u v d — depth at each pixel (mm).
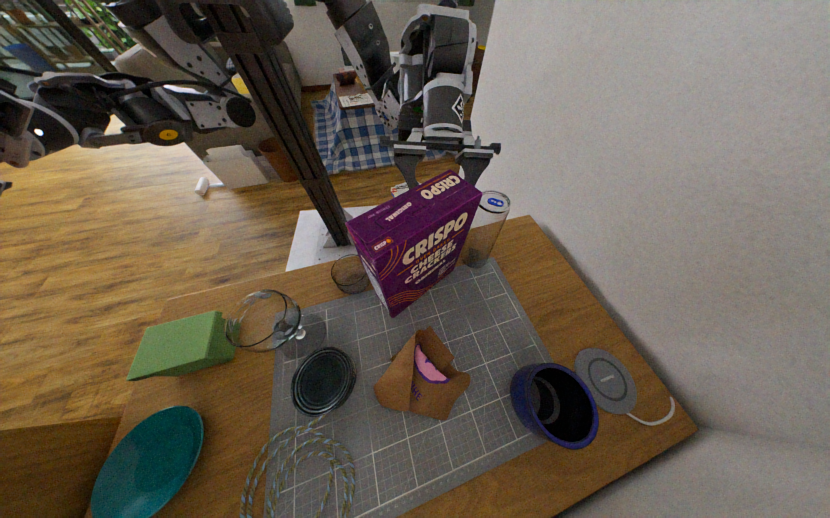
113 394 924
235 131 1521
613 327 380
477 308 386
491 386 319
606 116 348
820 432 226
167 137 375
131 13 301
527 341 357
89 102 315
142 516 226
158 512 241
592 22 336
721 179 250
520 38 471
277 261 1324
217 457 267
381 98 423
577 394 272
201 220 1482
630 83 309
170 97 372
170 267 1273
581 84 373
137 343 1039
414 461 270
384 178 1817
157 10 315
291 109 427
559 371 280
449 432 287
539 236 492
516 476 268
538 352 348
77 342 1031
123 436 275
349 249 826
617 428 299
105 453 272
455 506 252
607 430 298
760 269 239
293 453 266
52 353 1001
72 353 1004
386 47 367
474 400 309
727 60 228
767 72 208
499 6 507
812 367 222
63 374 957
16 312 1096
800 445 237
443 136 263
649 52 283
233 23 317
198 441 262
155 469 256
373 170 1873
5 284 1175
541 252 466
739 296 258
